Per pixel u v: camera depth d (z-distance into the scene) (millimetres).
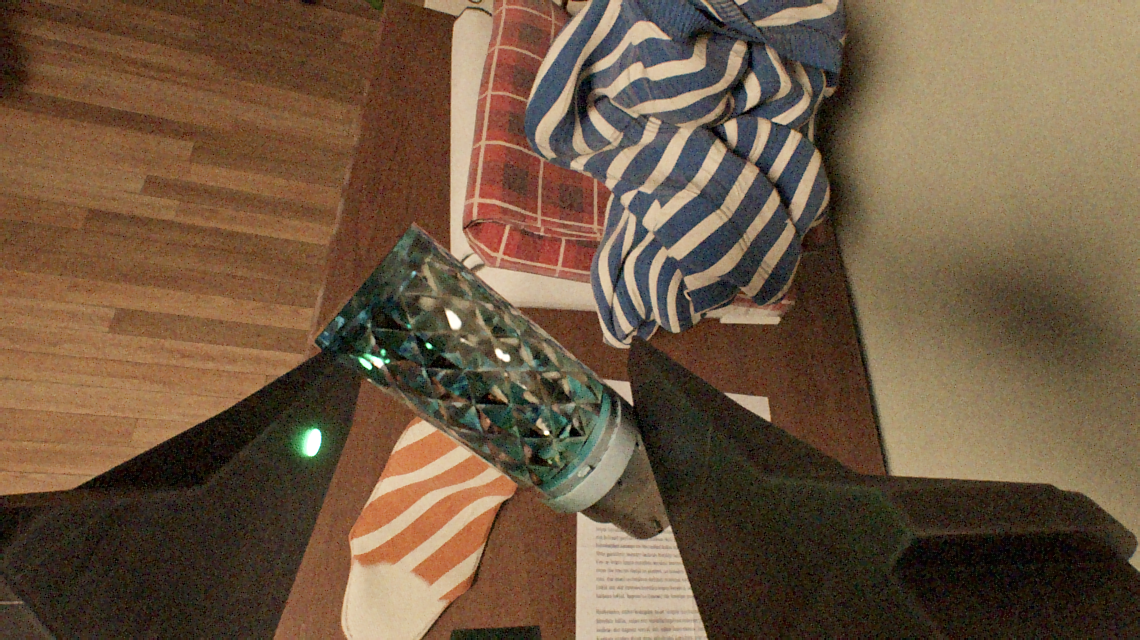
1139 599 53
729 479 84
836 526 62
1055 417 343
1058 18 372
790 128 330
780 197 334
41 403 996
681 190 290
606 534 348
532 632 56
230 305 1157
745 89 314
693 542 98
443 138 432
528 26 399
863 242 518
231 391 1093
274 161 1315
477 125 367
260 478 81
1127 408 309
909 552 52
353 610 290
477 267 380
